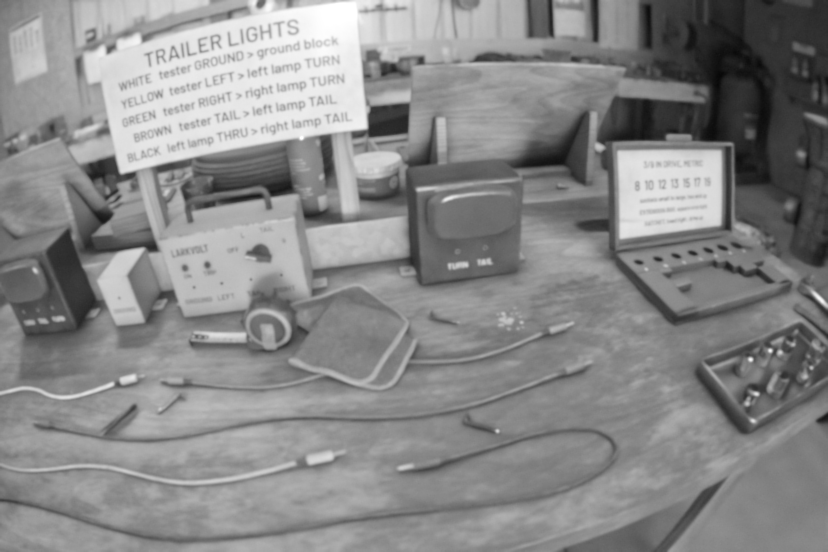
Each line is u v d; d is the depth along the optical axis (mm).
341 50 596
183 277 572
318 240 681
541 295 609
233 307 609
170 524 317
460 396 460
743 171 3388
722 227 709
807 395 362
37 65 2386
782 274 569
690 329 514
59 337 561
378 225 687
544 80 817
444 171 617
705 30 3211
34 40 2270
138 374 496
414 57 2432
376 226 687
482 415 435
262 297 520
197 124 606
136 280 581
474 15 3099
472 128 915
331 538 320
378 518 338
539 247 727
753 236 1931
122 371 499
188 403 456
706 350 476
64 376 482
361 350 516
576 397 442
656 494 324
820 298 505
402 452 400
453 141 942
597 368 476
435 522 332
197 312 602
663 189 669
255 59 578
